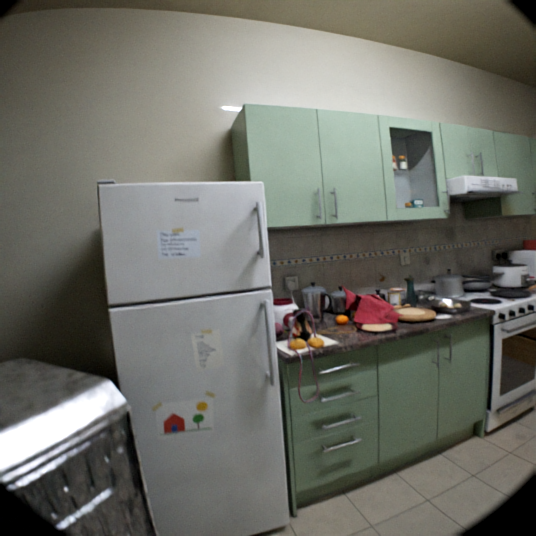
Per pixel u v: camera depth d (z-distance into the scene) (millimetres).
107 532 772
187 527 1107
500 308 1694
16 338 1485
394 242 2184
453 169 1945
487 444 1647
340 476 1397
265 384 1208
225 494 1156
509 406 1716
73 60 1559
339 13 1841
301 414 1330
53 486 658
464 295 2102
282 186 1579
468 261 2419
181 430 1107
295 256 1952
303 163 1615
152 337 1080
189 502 1112
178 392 1106
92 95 1597
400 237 2201
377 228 2140
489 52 2240
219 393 1152
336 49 2059
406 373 1506
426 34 2056
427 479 1464
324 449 1367
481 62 2412
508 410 1759
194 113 1768
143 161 1685
